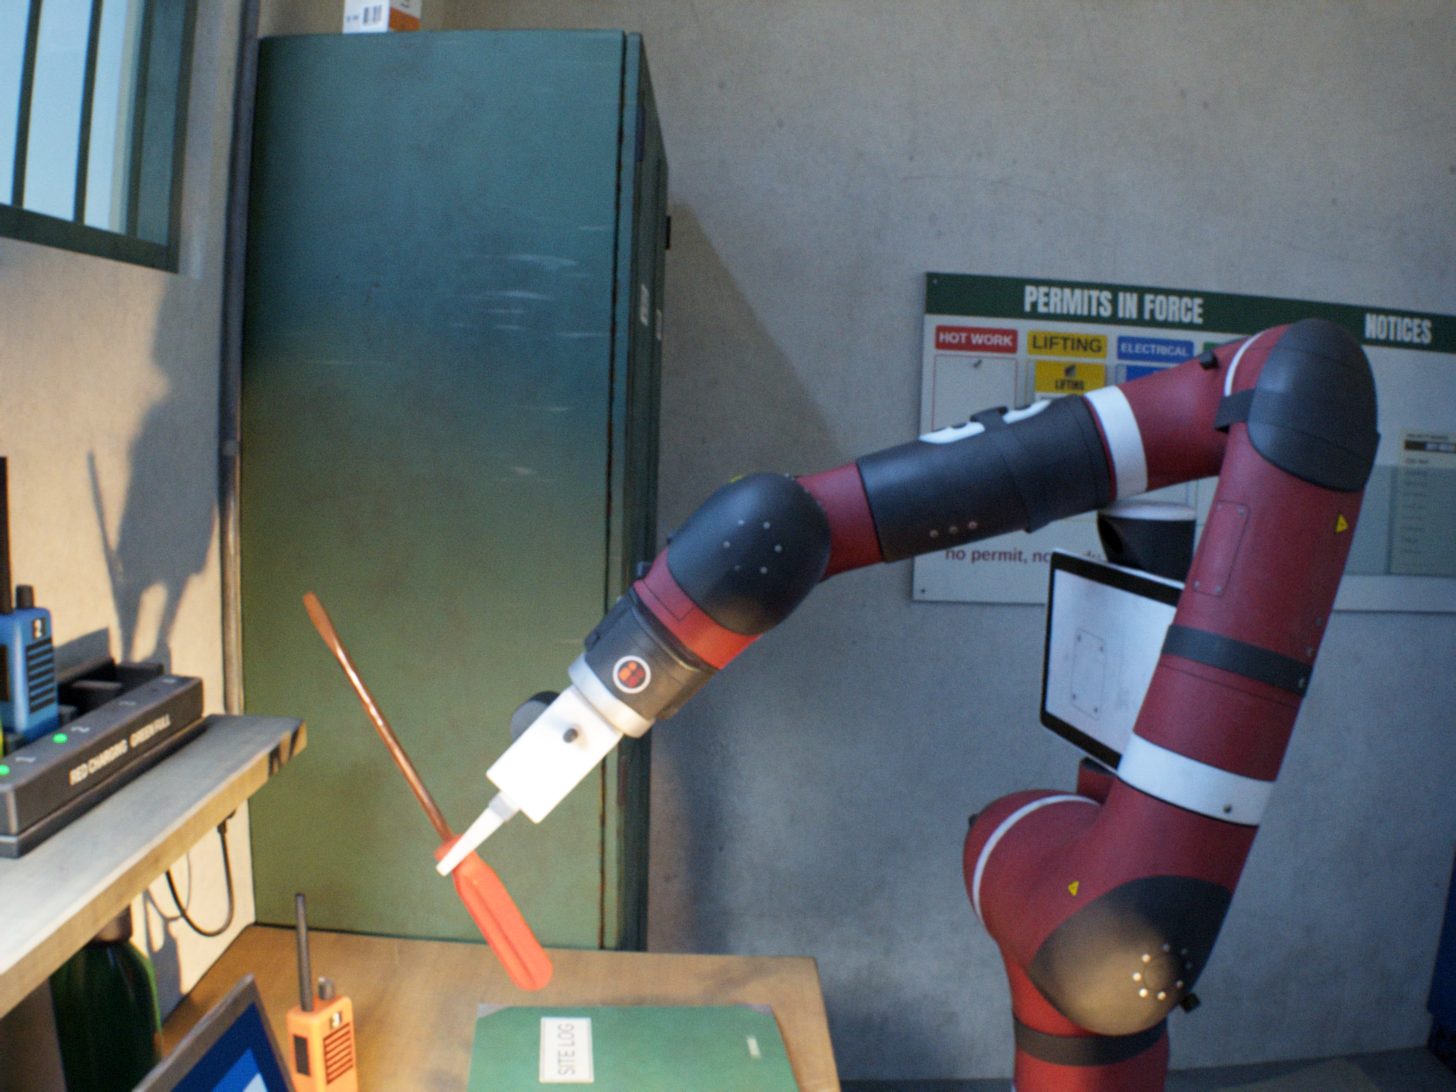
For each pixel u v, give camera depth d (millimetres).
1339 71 2445
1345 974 2647
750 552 868
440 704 1509
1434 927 2641
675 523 2525
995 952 2624
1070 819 954
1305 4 2429
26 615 827
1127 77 2444
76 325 1043
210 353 1370
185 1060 732
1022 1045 1082
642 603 888
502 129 1442
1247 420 844
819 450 2514
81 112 1093
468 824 1524
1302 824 2607
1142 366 2458
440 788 1519
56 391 1014
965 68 2440
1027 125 2453
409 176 1446
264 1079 818
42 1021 971
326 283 1457
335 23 1725
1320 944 2638
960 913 2614
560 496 1486
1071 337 2481
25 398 960
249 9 1355
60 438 1027
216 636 1422
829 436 2511
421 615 1498
